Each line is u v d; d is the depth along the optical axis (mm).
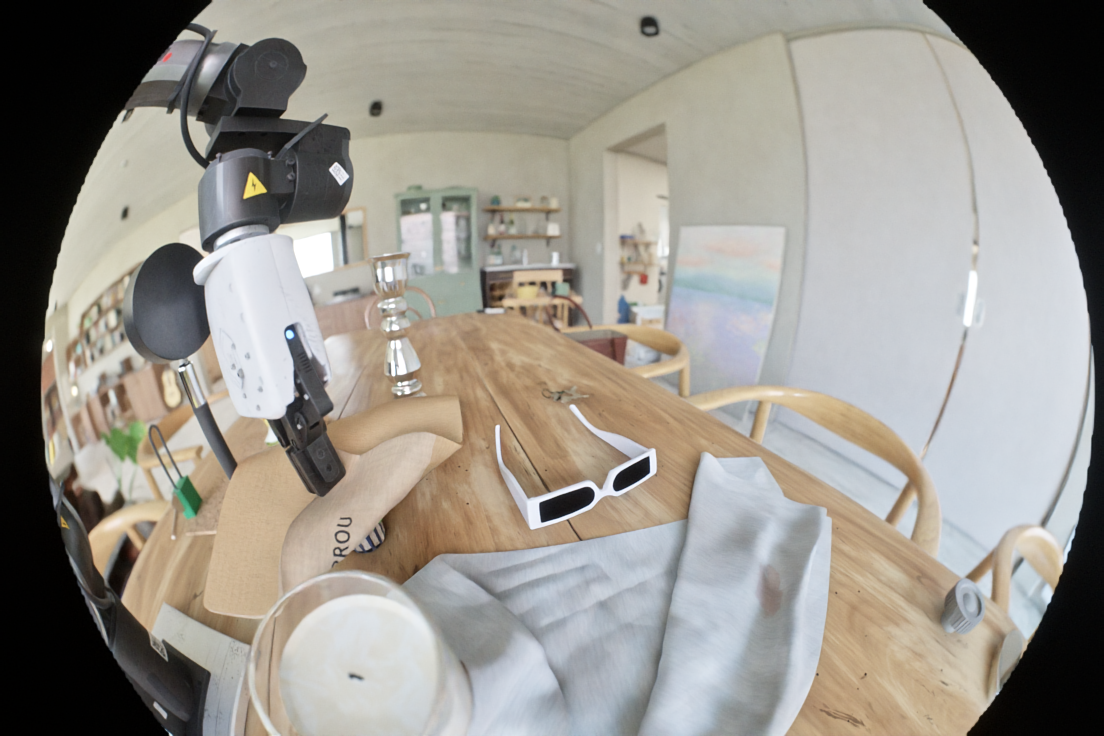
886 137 599
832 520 203
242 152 67
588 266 3695
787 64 804
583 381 530
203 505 169
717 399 601
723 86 1290
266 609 84
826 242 1229
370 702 53
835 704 63
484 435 371
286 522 138
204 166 56
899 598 104
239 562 97
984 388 490
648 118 2054
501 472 300
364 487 176
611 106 2352
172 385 1653
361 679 60
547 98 2196
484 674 92
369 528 157
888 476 1066
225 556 93
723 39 970
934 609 74
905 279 844
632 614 159
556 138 3288
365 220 2725
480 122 2626
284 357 112
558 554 210
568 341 780
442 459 227
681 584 170
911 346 893
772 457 308
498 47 1283
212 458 253
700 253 2040
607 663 129
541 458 328
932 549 160
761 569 170
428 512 245
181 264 74
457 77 1615
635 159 3867
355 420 241
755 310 1691
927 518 203
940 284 655
